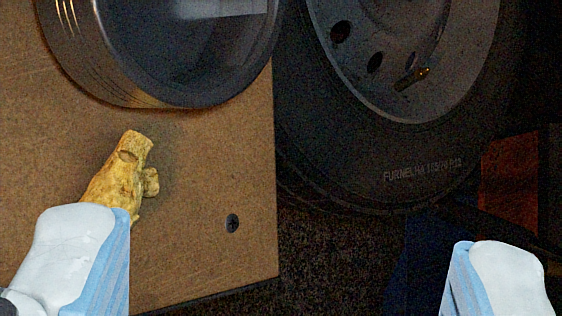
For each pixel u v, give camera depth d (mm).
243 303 1759
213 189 509
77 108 440
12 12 410
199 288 504
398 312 1999
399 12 919
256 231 535
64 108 435
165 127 481
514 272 124
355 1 854
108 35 353
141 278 474
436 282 2138
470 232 2165
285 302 1846
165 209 484
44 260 116
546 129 2468
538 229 2514
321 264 1922
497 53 1013
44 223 124
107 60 361
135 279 471
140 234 472
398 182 883
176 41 427
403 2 923
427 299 2135
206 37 441
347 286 1990
